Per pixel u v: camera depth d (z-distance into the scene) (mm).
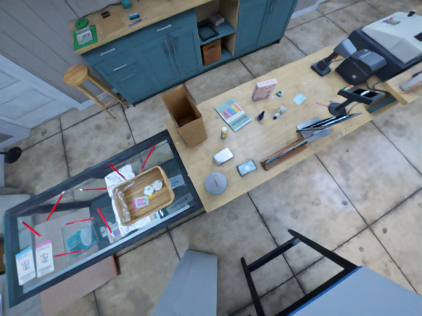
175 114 723
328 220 1407
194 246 1415
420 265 1241
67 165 1759
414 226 1337
